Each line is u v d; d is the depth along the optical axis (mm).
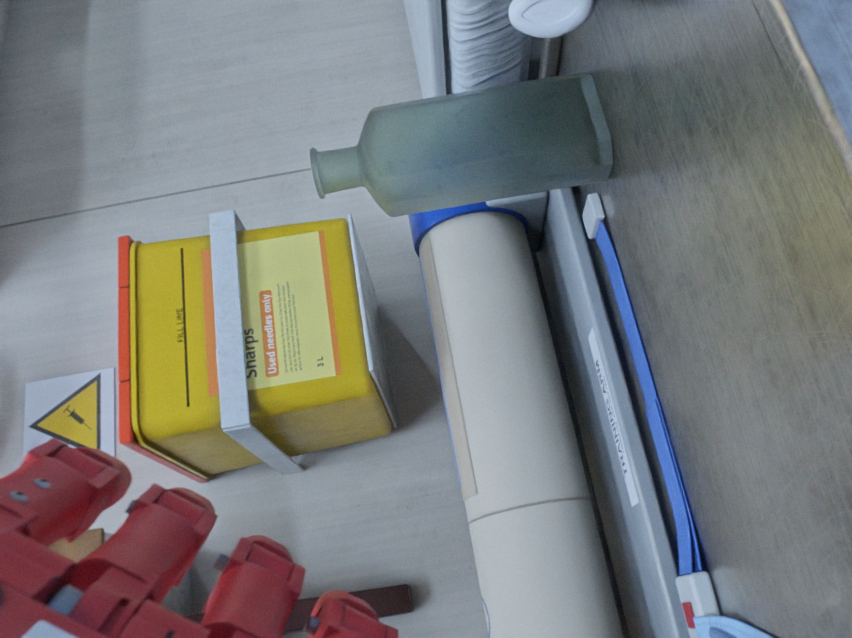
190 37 868
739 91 268
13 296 749
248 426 511
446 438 673
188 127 818
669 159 352
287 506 657
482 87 585
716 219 310
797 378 263
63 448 135
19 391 710
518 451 508
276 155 798
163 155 806
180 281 560
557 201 555
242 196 780
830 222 225
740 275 296
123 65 857
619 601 592
